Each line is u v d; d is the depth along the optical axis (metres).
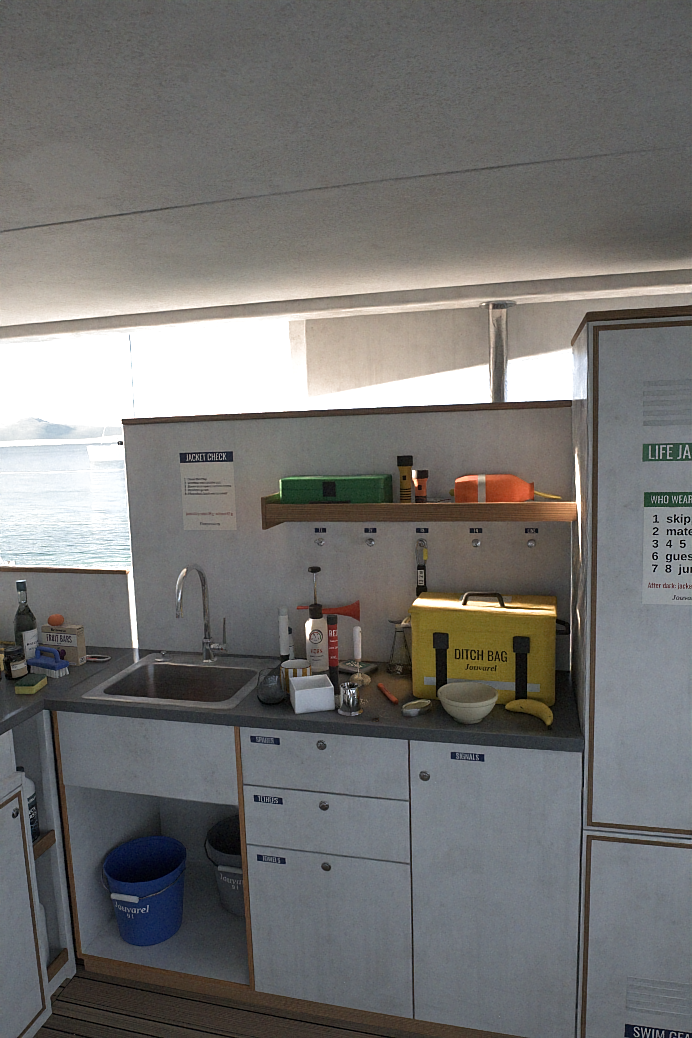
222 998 2.111
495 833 1.798
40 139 0.995
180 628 2.551
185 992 2.138
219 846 2.488
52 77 0.823
